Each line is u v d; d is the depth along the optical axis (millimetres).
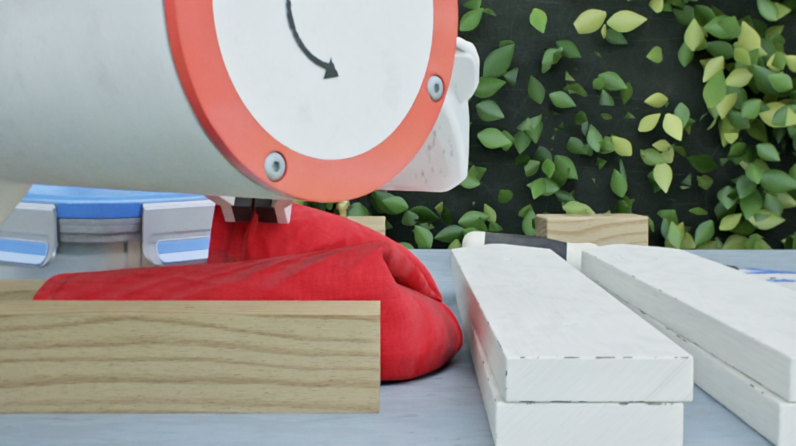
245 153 227
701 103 1176
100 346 461
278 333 461
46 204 620
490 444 418
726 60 1174
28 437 426
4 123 268
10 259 635
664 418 411
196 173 242
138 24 222
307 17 238
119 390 462
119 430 437
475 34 1169
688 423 449
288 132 235
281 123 234
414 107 263
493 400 420
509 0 1167
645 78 1174
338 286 502
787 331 462
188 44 216
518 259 716
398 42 258
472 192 1179
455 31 272
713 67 1155
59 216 617
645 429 412
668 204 1182
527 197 1180
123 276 534
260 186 236
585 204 1181
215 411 463
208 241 659
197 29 218
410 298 520
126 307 478
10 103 261
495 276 632
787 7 1160
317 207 1158
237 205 570
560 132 1176
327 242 595
